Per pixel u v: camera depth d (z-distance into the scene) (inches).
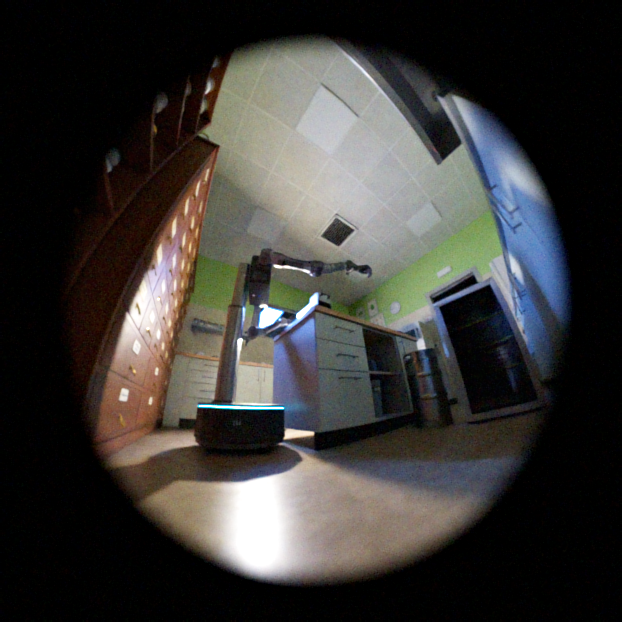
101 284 16.88
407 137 75.65
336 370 46.43
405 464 21.72
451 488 12.45
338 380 45.45
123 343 20.94
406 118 34.21
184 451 30.78
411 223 122.59
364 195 105.34
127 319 21.29
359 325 60.13
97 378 14.60
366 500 13.90
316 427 38.72
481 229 111.67
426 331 126.85
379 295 187.09
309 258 151.29
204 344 114.24
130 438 27.30
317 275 56.50
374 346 78.91
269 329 68.73
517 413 30.91
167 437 42.52
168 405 71.41
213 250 135.25
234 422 34.07
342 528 10.13
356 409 44.89
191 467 22.21
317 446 37.51
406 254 150.77
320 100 63.04
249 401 94.83
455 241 128.63
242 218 114.31
